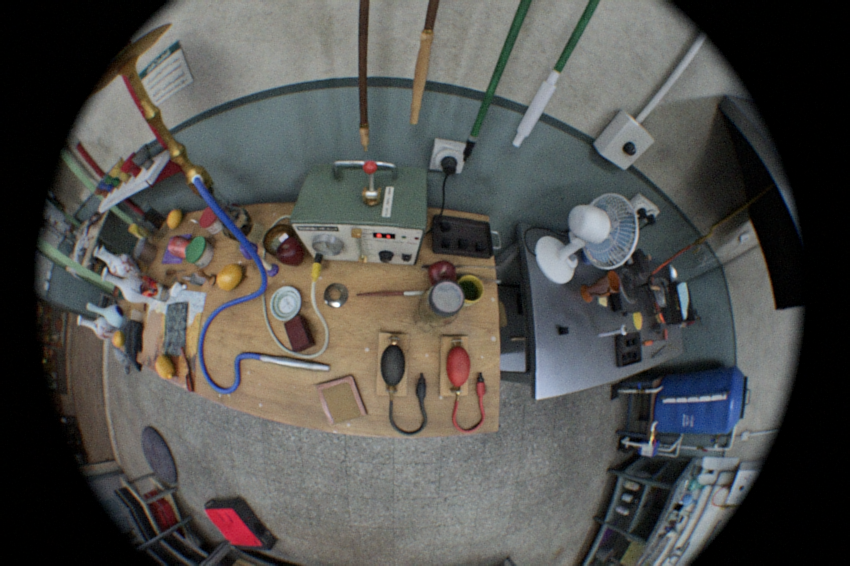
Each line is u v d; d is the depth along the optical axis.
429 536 0.908
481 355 0.578
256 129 0.363
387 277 0.610
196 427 0.880
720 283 0.643
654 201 0.470
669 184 0.366
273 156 0.466
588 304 0.683
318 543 0.758
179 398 0.909
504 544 0.887
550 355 0.603
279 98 0.300
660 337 0.714
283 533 0.729
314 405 0.480
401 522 0.939
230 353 0.476
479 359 0.574
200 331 0.471
